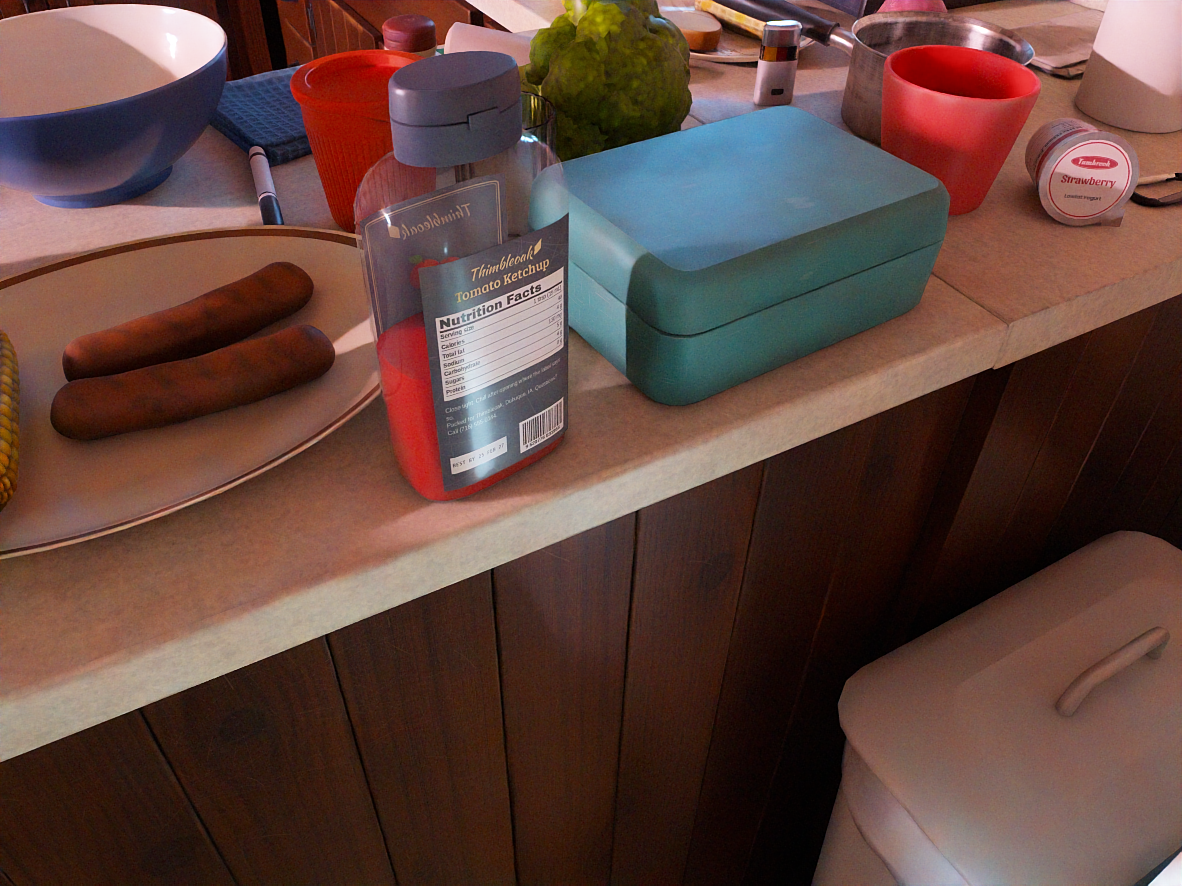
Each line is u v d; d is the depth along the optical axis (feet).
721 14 3.196
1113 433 2.714
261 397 1.647
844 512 2.335
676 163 1.851
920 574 2.696
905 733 2.354
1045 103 2.868
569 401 1.733
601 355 1.841
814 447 2.085
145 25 2.461
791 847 3.839
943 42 2.763
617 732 2.432
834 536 2.384
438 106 1.150
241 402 1.632
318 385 1.704
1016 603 2.676
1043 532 2.903
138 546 1.448
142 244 1.956
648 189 1.766
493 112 1.186
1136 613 2.623
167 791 1.689
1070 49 3.173
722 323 1.614
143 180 2.240
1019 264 2.136
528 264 1.329
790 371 1.815
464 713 2.021
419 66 1.197
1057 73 3.029
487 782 2.251
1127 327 2.345
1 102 2.365
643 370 1.696
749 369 1.749
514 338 1.391
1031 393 2.290
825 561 2.442
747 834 3.454
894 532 2.546
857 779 2.511
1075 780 2.238
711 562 2.158
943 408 2.274
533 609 1.918
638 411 1.716
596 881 2.987
